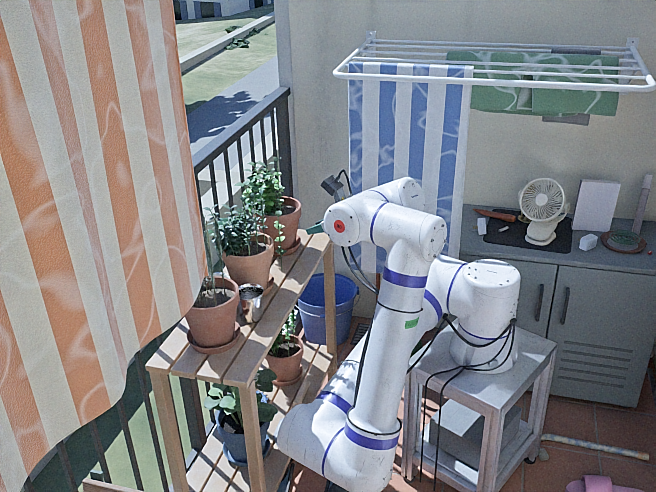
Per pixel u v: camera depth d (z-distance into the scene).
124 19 0.920
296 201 1.958
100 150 0.920
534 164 2.407
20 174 0.754
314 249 1.978
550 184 2.212
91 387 0.926
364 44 2.247
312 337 2.760
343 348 2.768
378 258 2.293
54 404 0.884
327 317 2.191
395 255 1.381
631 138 2.268
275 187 1.840
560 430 2.318
